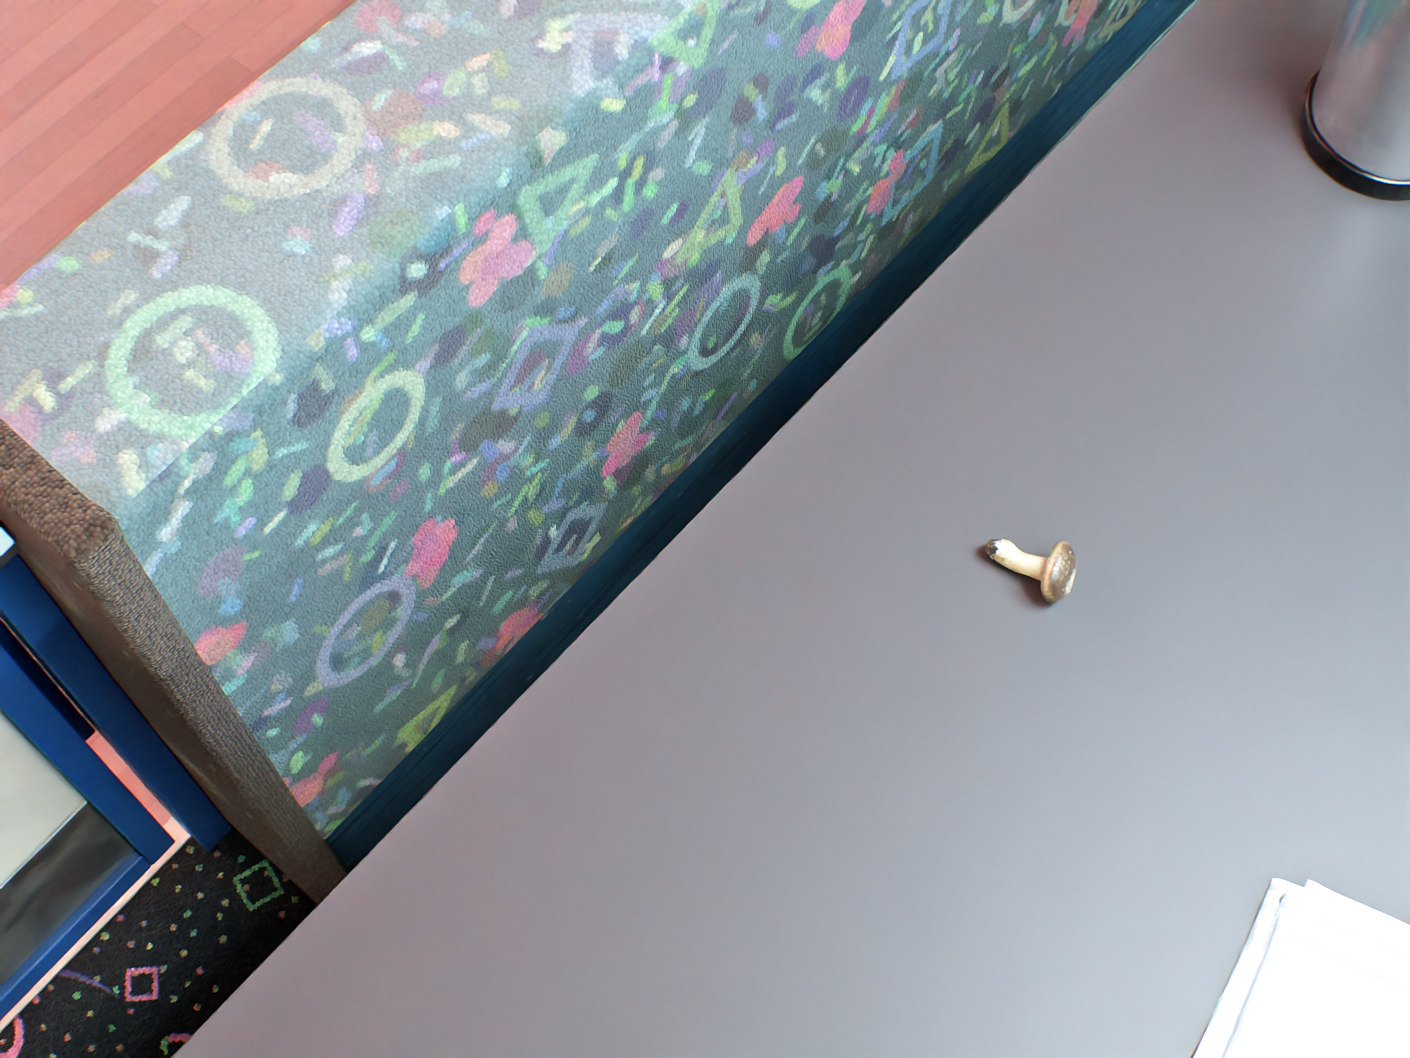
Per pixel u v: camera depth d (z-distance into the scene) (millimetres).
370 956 1018
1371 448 1171
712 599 1124
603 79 1343
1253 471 1164
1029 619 1115
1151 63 1332
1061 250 1248
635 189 1477
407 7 1371
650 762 1073
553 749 1078
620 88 1358
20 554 1378
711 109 1499
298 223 1272
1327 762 1068
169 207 1281
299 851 1732
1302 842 1044
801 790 1064
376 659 1620
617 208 1472
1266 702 1087
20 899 1728
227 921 1944
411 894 1036
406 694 1723
